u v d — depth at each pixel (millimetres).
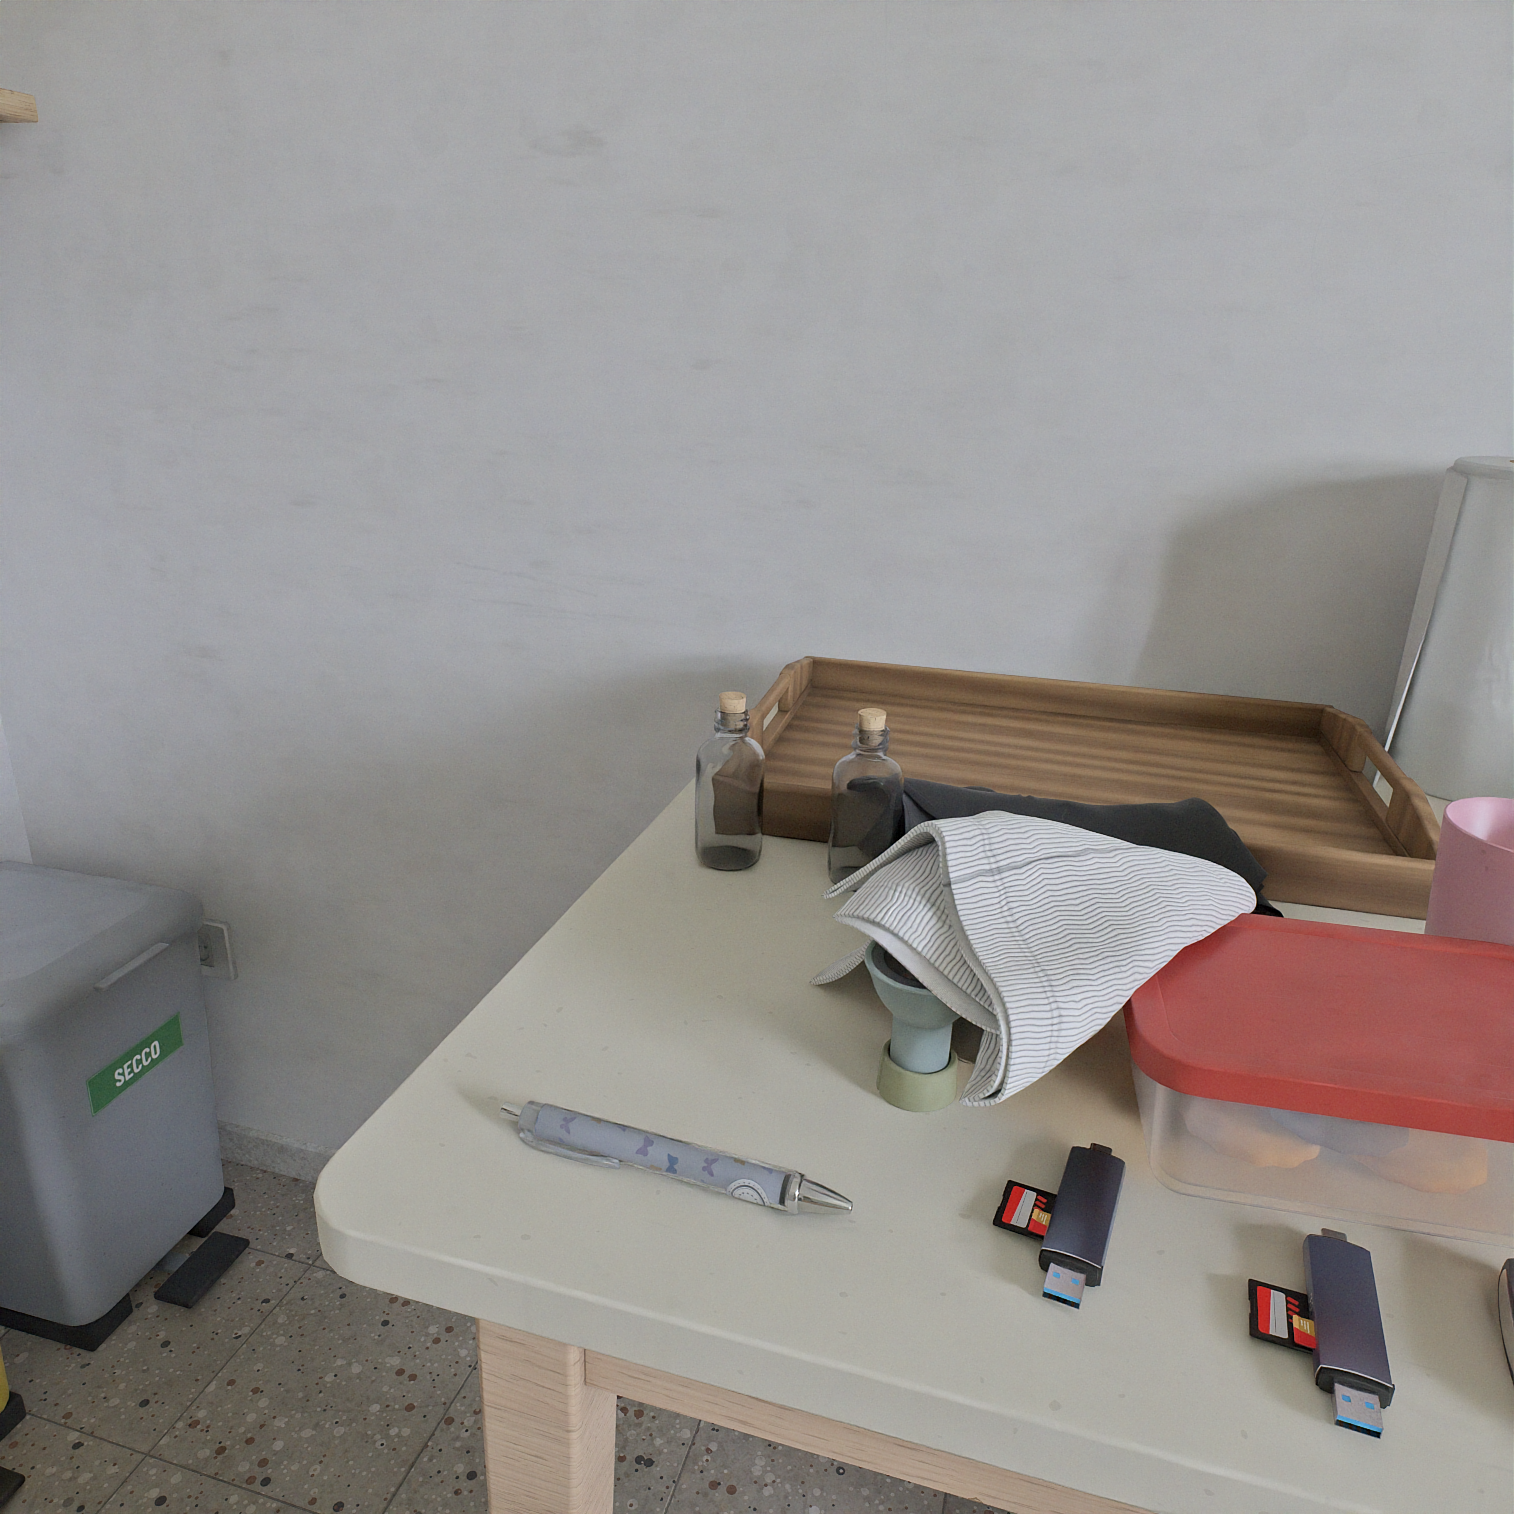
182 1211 1309
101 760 1324
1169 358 866
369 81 970
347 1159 419
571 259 971
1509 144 765
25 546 1249
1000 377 905
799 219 908
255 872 1314
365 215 1011
